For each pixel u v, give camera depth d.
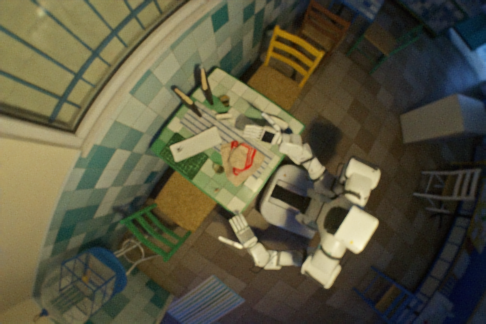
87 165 0.719
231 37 1.105
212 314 1.652
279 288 1.682
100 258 0.882
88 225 0.975
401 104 1.828
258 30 1.346
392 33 1.915
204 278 1.690
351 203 0.573
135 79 0.671
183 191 1.313
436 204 1.736
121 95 0.661
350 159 0.654
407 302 0.968
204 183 1.023
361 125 1.803
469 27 1.613
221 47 1.104
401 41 1.907
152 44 0.650
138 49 0.622
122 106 0.723
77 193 0.739
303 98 1.819
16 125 0.310
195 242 1.718
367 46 1.883
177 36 0.694
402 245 1.704
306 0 1.642
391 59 1.875
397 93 1.838
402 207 1.738
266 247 1.716
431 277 1.490
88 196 0.842
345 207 0.583
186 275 1.691
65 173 0.601
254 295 1.676
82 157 0.660
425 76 1.869
